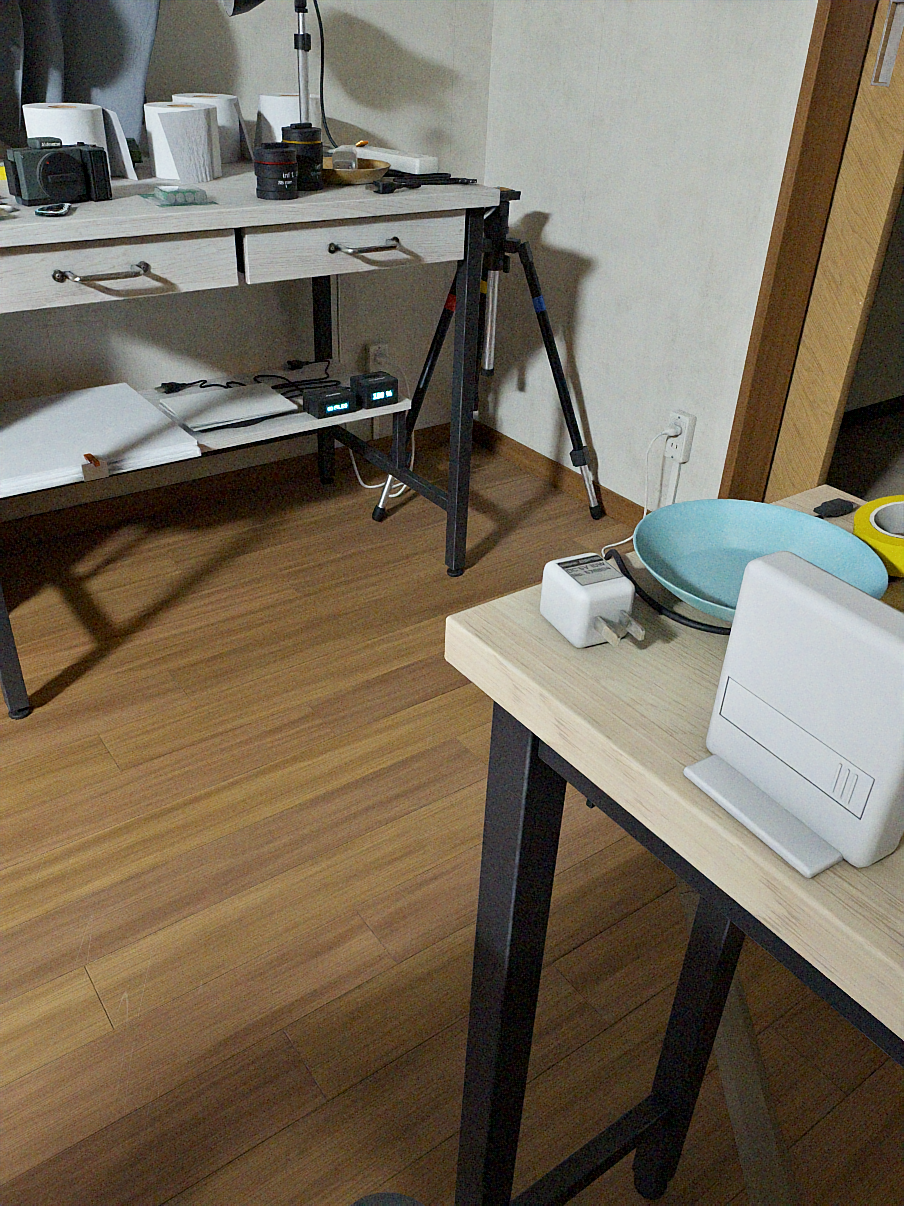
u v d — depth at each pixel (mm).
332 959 1142
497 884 523
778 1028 1086
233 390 1864
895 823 314
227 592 1844
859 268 1683
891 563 488
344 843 1302
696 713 393
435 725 1524
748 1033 1073
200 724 1504
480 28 2055
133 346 1924
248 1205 905
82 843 1283
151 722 1504
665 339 1921
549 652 427
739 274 1739
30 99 1583
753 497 1948
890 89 1556
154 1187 915
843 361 1757
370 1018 1077
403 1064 1032
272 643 1702
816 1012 1106
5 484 1489
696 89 1705
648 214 1869
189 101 1630
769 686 333
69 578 1865
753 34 1588
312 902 1214
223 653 1670
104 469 1548
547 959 1154
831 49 1510
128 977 1110
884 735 296
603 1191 928
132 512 2075
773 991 1128
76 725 1490
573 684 407
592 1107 999
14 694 1473
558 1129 978
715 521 508
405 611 1810
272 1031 1059
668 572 474
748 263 1717
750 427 1834
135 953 1139
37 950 1137
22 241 1183
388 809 1360
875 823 310
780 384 1829
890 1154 969
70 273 1234
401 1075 1021
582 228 2020
